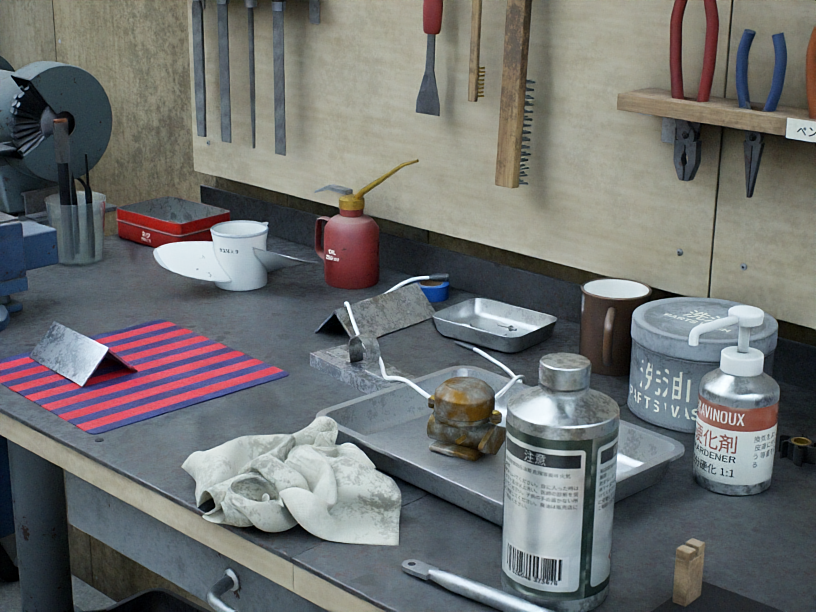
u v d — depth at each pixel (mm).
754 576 1125
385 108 1840
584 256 1661
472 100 1685
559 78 1628
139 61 2274
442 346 1641
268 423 1416
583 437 1014
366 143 1880
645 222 1588
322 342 1651
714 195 1516
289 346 1637
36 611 2427
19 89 2108
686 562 1045
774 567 1140
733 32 1456
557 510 1031
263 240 1838
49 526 2383
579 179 1640
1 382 1515
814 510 1240
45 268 1931
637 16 1535
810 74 1361
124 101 2328
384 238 1934
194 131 2140
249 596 1261
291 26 1933
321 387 1513
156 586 2601
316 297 1817
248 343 1645
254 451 1288
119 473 1311
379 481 1213
